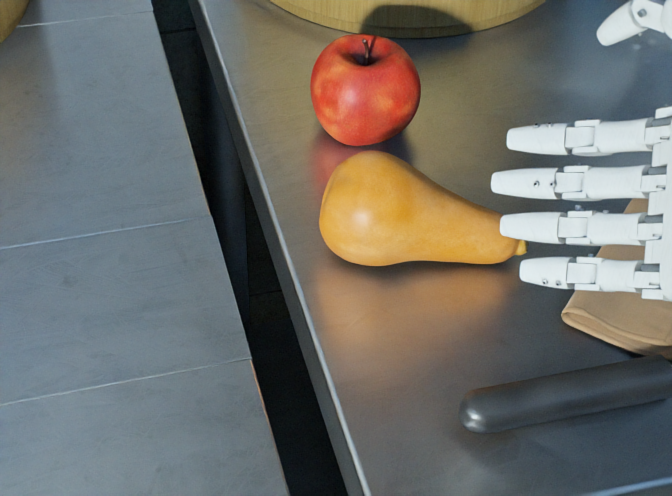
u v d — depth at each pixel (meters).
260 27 0.905
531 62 0.877
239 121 0.823
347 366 0.661
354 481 0.619
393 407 0.640
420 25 0.883
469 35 0.901
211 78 1.213
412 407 0.641
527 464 0.615
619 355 0.670
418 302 0.698
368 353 0.668
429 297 0.701
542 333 0.682
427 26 0.884
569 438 0.628
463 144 0.806
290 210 0.754
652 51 0.889
